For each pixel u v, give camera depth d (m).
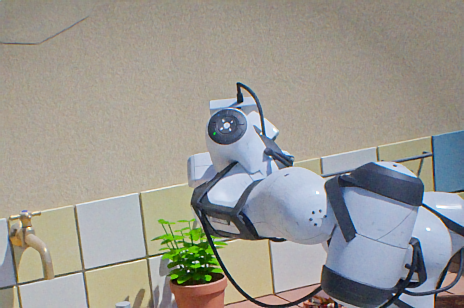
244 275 3.093
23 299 2.893
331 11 3.040
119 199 2.928
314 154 3.106
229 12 2.942
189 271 2.921
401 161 3.145
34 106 2.817
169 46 2.905
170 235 2.886
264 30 2.985
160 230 2.984
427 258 1.929
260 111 2.314
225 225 2.142
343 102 3.105
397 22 3.113
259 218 2.037
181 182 2.989
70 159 2.875
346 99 3.106
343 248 1.877
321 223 1.910
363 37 3.087
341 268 1.881
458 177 3.264
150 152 2.944
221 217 2.128
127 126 2.909
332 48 3.062
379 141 3.167
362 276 1.871
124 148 2.918
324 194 1.910
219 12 2.933
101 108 2.876
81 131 2.870
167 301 3.030
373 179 1.859
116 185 2.930
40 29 2.782
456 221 2.173
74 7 2.800
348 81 3.098
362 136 3.145
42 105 2.823
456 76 3.210
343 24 3.059
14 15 2.754
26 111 2.813
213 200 2.194
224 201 2.150
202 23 2.923
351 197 1.880
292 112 3.059
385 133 3.168
